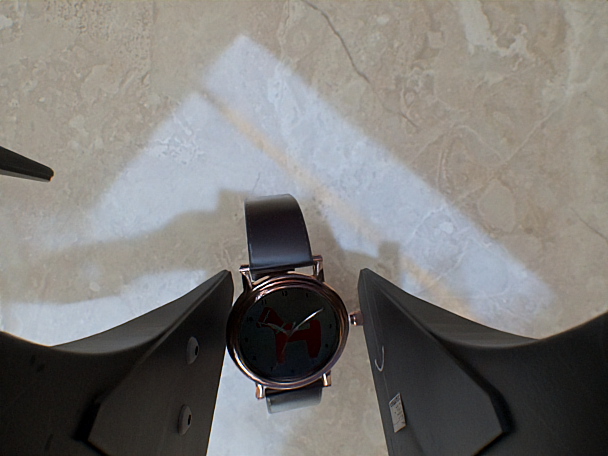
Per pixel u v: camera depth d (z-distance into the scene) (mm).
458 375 63
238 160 219
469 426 60
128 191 227
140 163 227
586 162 197
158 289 223
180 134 224
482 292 201
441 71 207
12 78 239
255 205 134
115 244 227
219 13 223
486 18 205
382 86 210
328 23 215
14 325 234
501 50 203
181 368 86
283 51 218
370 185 210
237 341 124
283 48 218
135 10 230
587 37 198
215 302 116
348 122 212
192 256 221
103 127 230
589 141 197
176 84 225
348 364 209
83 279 229
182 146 224
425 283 205
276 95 218
